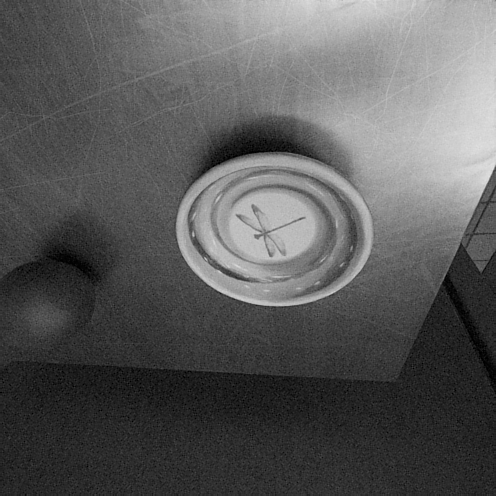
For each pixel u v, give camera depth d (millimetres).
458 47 97
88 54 112
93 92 122
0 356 359
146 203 160
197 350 278
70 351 320
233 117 122
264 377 399
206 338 259
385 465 308
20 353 343
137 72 115
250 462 329
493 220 1129
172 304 228
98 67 115
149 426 376
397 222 148
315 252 156
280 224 147
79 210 170
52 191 163
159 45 107
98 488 335
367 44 99
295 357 263
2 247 205
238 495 309
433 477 294
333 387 374
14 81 123
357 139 122
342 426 340
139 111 125
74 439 379
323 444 330
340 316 211
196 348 276
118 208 166
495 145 117
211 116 123
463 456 303
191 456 343
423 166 126
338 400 362
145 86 118
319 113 117
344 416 348
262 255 165
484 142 116
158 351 291
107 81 118
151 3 99
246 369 294
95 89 121
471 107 108
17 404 429
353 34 98
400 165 127
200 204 136
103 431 381
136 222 171
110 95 122
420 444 316
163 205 160
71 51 112
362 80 107
